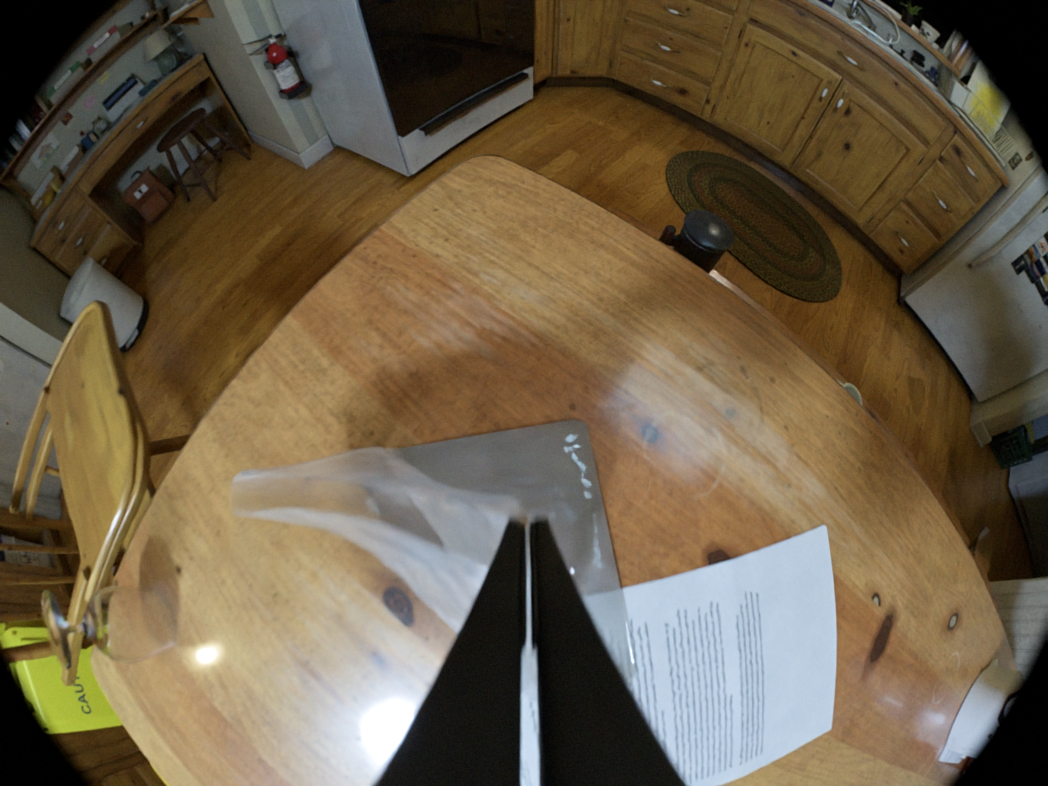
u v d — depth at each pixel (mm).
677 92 1281
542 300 300
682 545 243
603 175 1322
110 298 967
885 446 255
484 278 307
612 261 310
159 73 886
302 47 851
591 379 279
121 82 688
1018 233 347
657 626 226
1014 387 682
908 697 170
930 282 915
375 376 284
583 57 1315
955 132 432
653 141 1401
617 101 1508
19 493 247
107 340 303
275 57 825
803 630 215
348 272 315
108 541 231
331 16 658
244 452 268
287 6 648
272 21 717
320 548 246
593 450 264
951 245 770
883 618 208
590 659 56
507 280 306
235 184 1440
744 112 1154
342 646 225
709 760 188
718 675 211
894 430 997
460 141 1407
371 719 207
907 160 721
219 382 1105
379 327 296
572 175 1322
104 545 228
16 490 238
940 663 173
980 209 546
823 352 1090
